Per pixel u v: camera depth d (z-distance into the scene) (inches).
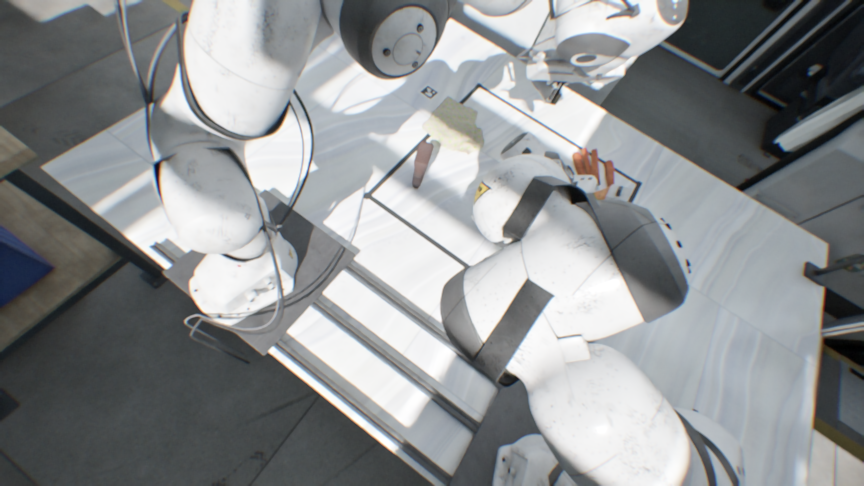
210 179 16.73
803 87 103.14
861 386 73.15
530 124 45.63
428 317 32.37
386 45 12.52
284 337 29.60
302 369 28.03
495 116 45.20
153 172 16.85
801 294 40.82
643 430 9.57
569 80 29.92
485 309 12.04
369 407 28.37
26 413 49.05
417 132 41.85
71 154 33.51
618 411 9.51
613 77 29.18
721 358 35.52
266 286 28.81
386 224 35.83
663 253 9.74
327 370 29.04
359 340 29.71
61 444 48.23
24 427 48.36
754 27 102.15
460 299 12.67
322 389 28.38
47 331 53.66
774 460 31.93
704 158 96.19
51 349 52.75
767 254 42.64
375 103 42.75
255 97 14.33
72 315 55.13
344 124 40.55
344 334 30.50
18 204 51.09
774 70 105.38
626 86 104.46
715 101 108.64
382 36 12.26
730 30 105.45
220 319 28.13
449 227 36.90
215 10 12.13
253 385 55.06
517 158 14.59
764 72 106.95
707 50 111.75
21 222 50.08
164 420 51.28
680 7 19.79
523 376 11.96
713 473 12.32
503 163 14.42
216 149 17.78
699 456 12.22
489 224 13.94
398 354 30.52
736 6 101.13
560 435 10.16
